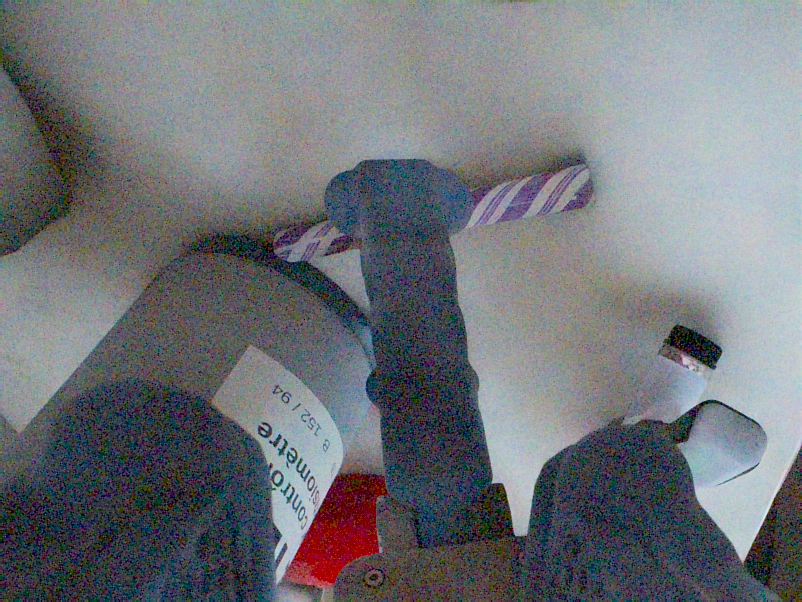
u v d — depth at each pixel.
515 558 0.152
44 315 0.366
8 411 0.439
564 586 0.093
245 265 0.291
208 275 0.285
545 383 0.338
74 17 0.248
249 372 0.271
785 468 0.353
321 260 0.306
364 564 0.148
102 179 0.296
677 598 0.077
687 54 0.220
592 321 0.305
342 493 0.404
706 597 0.079
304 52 0.241
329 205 0.213
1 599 0.061
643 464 0.087
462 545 0.154
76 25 0.250
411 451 0.157
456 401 0.166
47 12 0.249
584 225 0.271
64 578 0.062
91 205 0.307
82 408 0.073
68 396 0.253
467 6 0.222
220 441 0.078
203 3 0.236
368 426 0.387
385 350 0.173
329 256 0.304
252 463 0.083
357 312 0.320
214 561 0.078
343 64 0.242
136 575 0.064
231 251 0.297
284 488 0.276
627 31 0.219
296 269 0.302
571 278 0.290
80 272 0.338
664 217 0.262
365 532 0.393
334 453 0.307
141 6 0.241
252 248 0.299
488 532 0.159
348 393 0.311
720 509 0.387
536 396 0.346
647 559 0.082
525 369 0.333
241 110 0.261
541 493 0.094
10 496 0.073
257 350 0.276
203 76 0.255
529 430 0.366
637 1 0.212
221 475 0.078
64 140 0.285
